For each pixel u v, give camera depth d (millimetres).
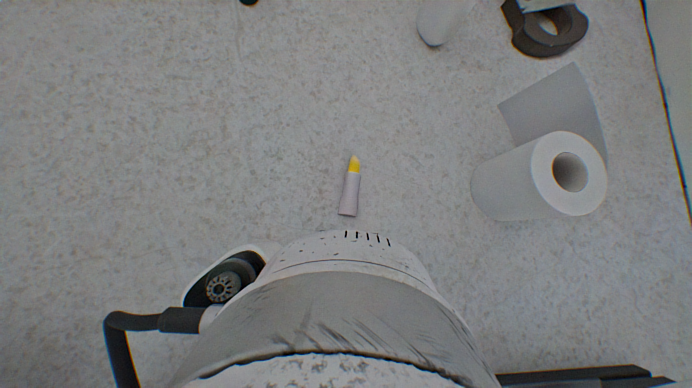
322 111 277
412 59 305
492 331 262
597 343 276
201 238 237
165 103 254
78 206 227
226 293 111
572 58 343
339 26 298
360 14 306
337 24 299
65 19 254
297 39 288
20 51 242
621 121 336
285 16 290
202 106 259
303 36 289
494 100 312
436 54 312
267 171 257
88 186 231
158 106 252
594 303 284
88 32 255
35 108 236
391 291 51
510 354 260
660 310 295
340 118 278
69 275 217
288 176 259
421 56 308
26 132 231
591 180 211
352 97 285
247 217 246
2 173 223
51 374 203
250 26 282
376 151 278
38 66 242
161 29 266
